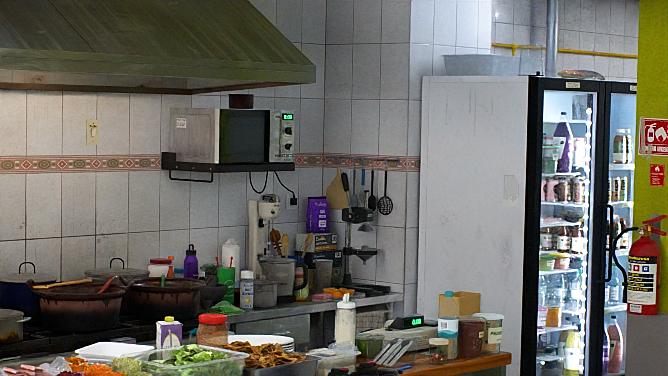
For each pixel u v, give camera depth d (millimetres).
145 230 6919
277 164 7024
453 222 7371
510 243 7134
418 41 7473
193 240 7159
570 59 9677
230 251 7167
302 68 6422
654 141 6473
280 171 7605
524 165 7065
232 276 6905
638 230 6426
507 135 7129
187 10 6315
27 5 5602
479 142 7247
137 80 6823
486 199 7226
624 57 10208
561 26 9573
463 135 7314
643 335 6530
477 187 7262
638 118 6527
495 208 7190
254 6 7396
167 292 6131
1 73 6242
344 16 7721
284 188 7636
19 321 5538
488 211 7220
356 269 7711
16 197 6344
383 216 7573
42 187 6447
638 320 6546
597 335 7551
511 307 7140
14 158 6325
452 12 7680
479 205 7257
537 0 9343
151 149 6921
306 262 7589
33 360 5550
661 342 6469
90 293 6106
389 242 7549
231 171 6790
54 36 5489
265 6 7457
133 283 5919
